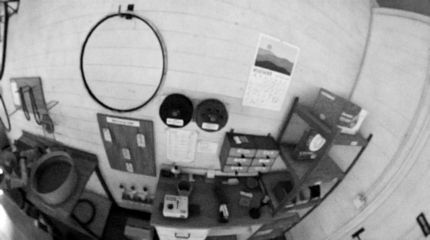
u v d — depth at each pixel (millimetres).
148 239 1075
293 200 980
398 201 367
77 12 454
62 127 803
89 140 904
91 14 499
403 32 330
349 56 810
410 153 367
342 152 1042
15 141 512
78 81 676
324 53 794
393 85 548
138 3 545
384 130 637
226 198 956
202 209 890
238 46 743
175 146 1019
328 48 776
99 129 853
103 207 1134
